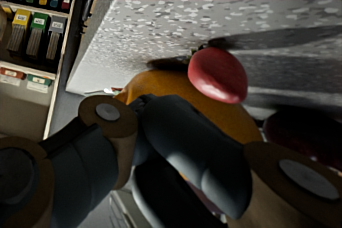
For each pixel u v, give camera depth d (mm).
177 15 82
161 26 95
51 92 1346
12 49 1225
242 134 115
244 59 108
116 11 91
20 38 1256
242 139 114
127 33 113
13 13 1432
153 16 87
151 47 126
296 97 153
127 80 274
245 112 127
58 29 1256
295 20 67
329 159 160
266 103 199
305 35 73
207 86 89
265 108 224
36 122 1273
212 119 118
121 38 123
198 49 104
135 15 91
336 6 57
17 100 1334
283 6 62
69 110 1305
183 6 75
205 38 95
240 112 123
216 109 121
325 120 172
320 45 77
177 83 137
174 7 77
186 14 79
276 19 69
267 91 157
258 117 306
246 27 78
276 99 174
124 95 161
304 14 63
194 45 106
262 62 106
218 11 72
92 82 409
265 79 131
